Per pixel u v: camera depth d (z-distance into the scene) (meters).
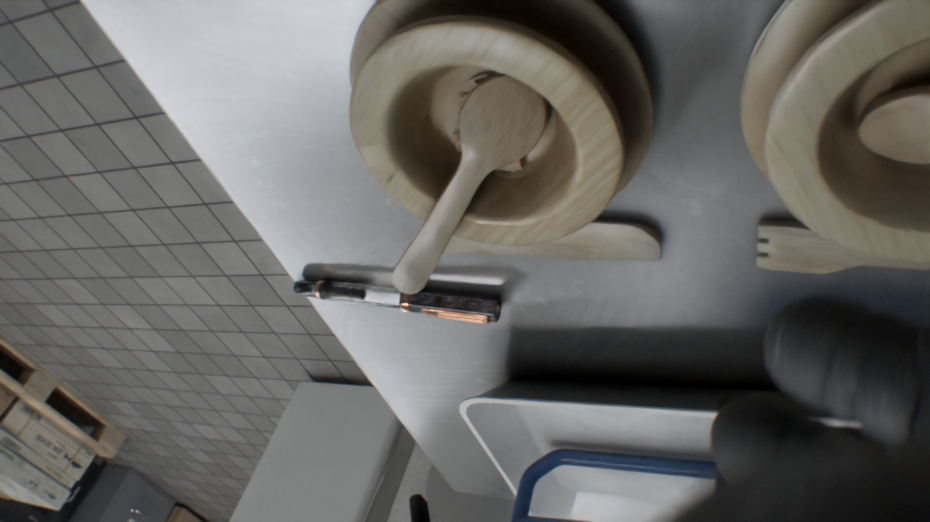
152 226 2.182
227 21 0.316
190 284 2.388
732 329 0.369
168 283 2.431
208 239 2.141
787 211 0.302
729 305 0.356
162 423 3.580
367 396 2.429
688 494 0.513
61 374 3.484
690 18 0.251
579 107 0.251
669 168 0.303
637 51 0.267
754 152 0.270
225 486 4.091
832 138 0.240
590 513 0.559
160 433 3.713
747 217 0.311
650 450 0.482
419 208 0.318
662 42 0.261
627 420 0.461
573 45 0.259
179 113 0.373
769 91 0.249
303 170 0.378
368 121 0.287
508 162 0.291
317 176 0.378
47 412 3.551
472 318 0.407
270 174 0.388
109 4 0.330
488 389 0.494
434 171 0.312
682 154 0.296
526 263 0.379
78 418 3.959
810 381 0.080
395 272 0.329
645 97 0.266
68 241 2.421
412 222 0.383
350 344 0.506
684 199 0.314
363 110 0.283
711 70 0.263
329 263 0.436
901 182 0.251
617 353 0.416
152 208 2.105
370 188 0.372
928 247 0.250
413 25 0.249
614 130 0.254
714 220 0.317
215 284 2.336
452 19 0.242
